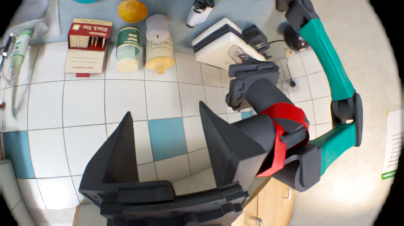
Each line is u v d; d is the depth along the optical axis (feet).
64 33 0.773
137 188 0.192
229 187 0.213
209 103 2.227
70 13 0.595
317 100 1.878
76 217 0.620
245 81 0.650
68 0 0.449
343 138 0.501
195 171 1.856
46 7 0.375
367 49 0.713
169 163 1.625
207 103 2.197
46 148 0.733
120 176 0.262
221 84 2.512
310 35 0.636
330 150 0.478
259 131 0.453
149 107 1.571
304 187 0.426
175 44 1.705
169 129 1.701
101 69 1.161
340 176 1.390
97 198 0.187
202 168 1.943
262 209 0.994
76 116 1.015
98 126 1.164
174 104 1.801
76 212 0.693
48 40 0.694
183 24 1.307
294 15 0.648
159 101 1.667
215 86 2.403
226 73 2.685
